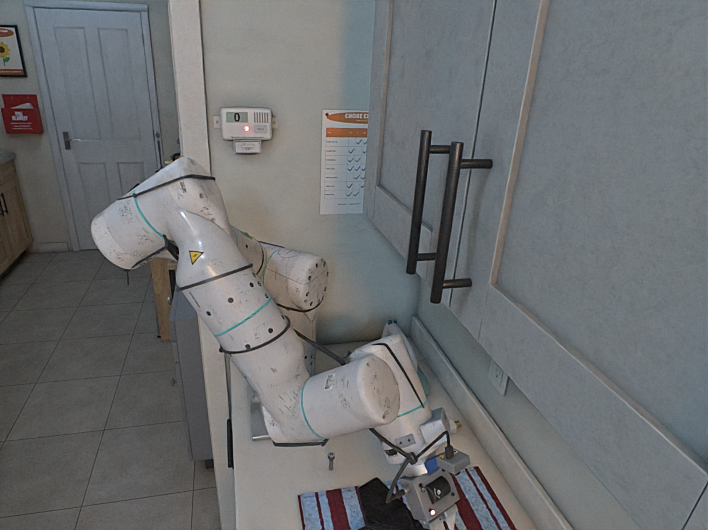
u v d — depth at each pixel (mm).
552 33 361
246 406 1198
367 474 1019
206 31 1043
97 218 675
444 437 704
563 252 366
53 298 3448
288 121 1169
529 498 929
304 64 1122
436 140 578
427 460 729
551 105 369
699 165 253
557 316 378
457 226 521
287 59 1108
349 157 1245
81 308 3337
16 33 3469
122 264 685
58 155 3899
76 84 3730
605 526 753
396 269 1428
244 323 662
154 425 2331
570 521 837
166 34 3735
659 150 277
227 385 1457
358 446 1092
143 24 3657
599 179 325
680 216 266
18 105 3682
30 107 3646
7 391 2494
